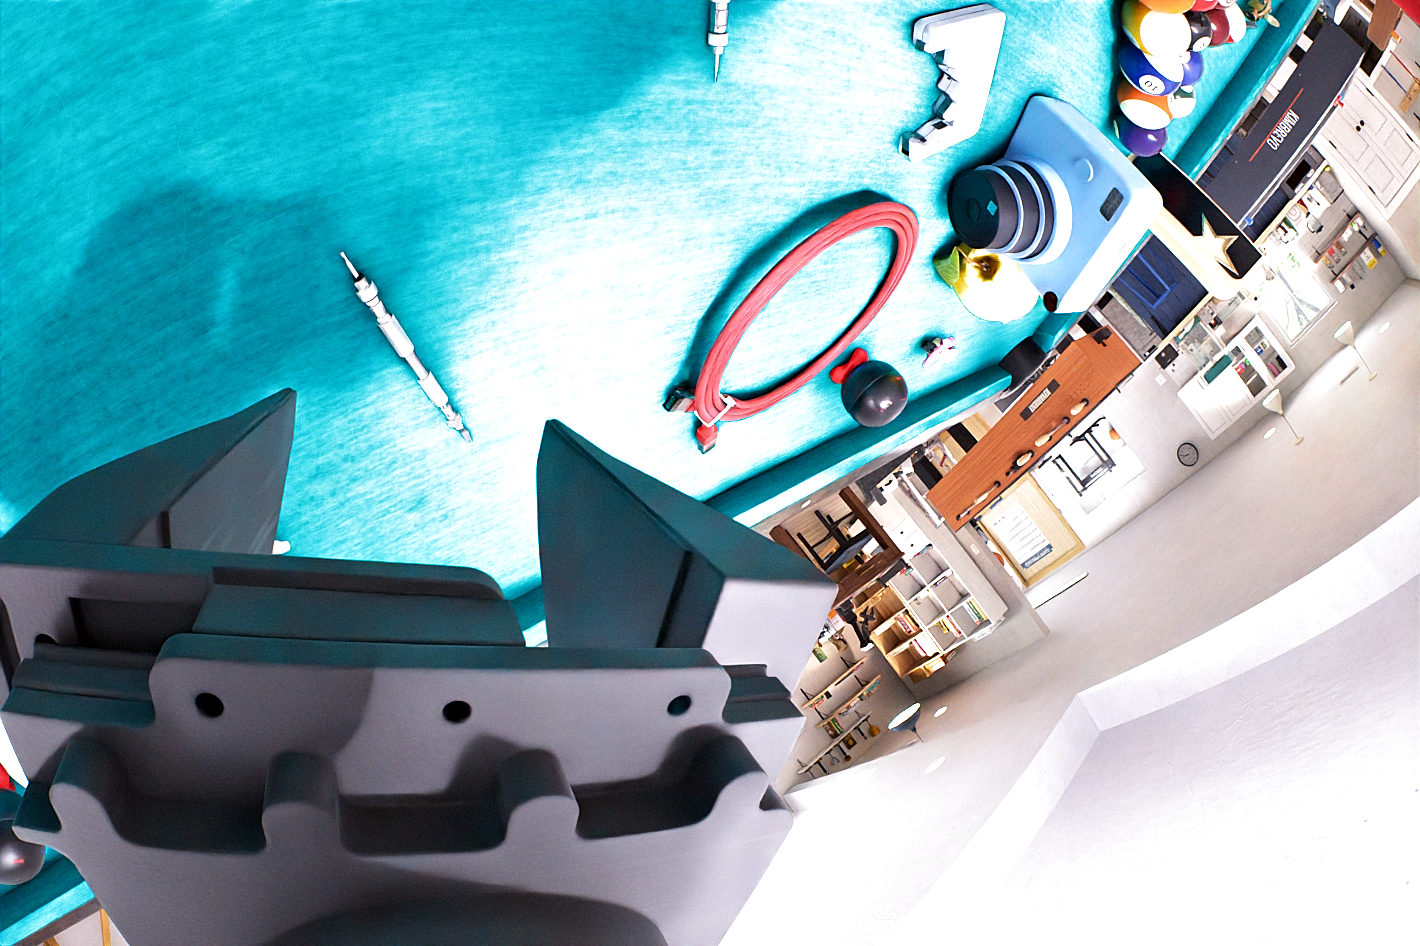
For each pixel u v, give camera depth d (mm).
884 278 403
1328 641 1364
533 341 256
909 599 6387
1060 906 1697
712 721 56
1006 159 306
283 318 159
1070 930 1525
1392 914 411
